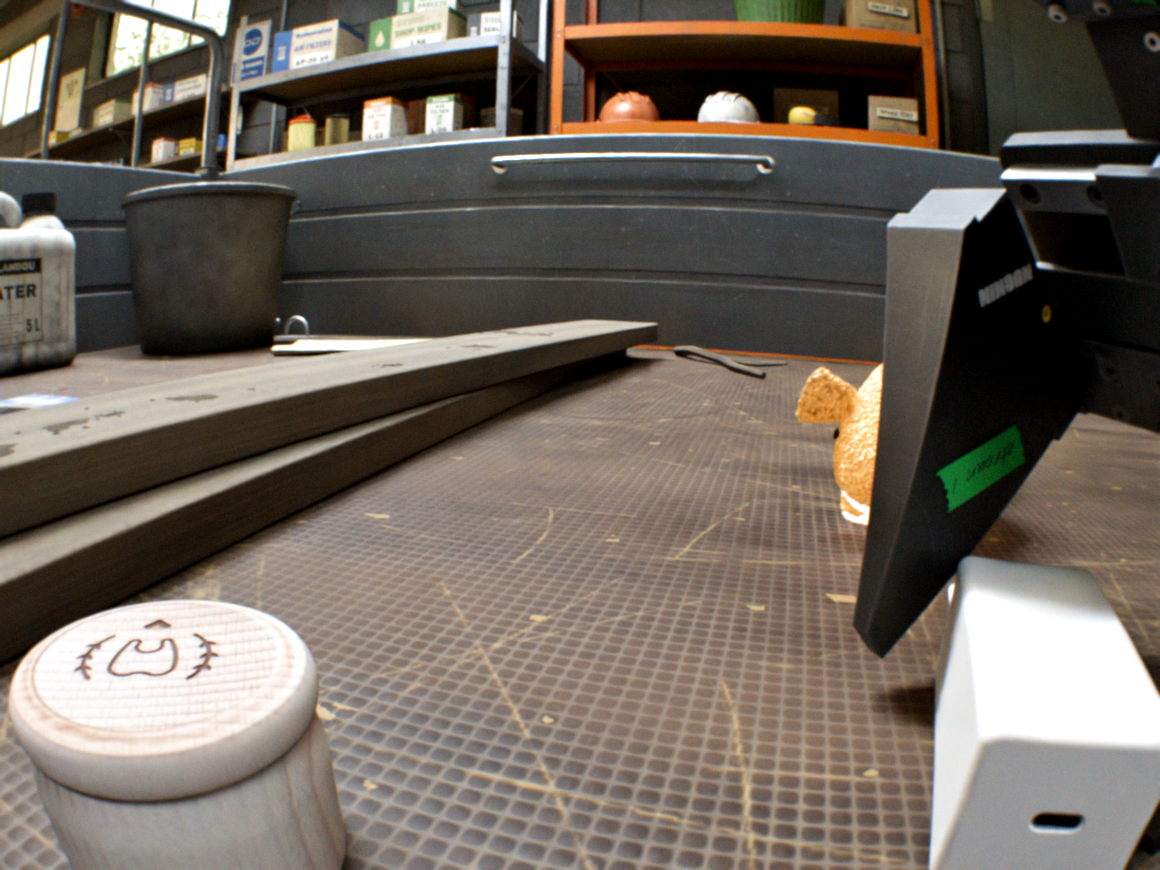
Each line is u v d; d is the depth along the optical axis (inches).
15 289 28.16
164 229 34.67
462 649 6.95
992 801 3.36
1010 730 3.30
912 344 5.68
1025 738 3.24
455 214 43.93
